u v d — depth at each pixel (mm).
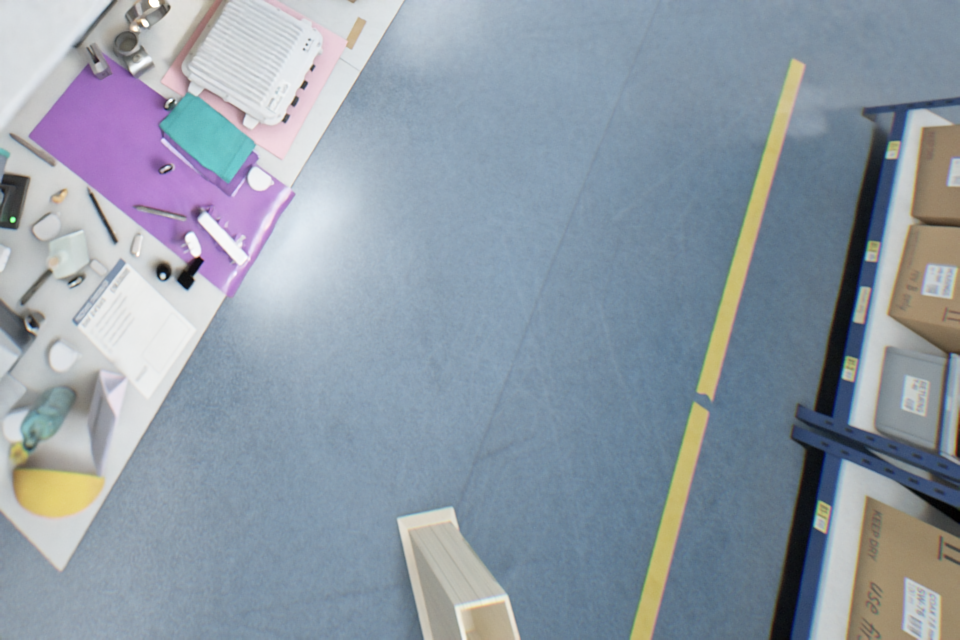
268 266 1809
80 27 619
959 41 2173
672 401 1694
